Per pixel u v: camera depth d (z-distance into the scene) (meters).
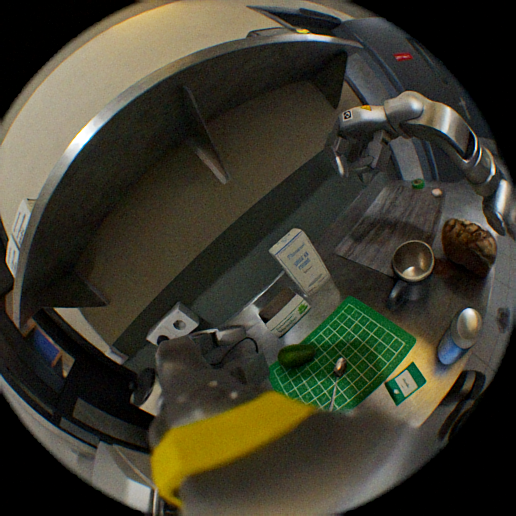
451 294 0.160
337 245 0.547
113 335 0.440
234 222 0.452
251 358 0.128
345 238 0.543
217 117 0.353
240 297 0.520
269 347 0.435
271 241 0.495
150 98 0.135
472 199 0.151
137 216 0.379
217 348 0.177
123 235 0.381
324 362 0.298
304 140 0.432
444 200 0.262
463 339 0.060
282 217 0.484
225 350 0.535
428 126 0.060
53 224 0.153
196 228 0.430
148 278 0.430
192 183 0.396
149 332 0.447
